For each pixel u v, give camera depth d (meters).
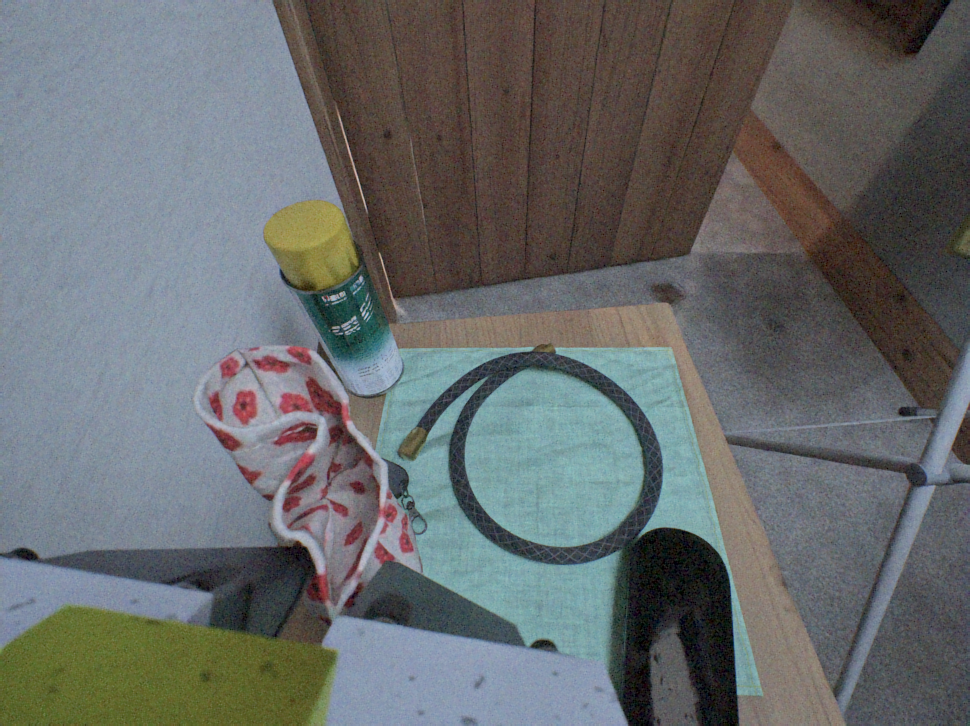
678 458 0.424
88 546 0.265
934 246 0.971
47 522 0.241
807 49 1.278
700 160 1.062
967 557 0.829
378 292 1.031
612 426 0.445
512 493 0.408
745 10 0.825
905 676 0.729
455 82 0.833
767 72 1.451
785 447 0.614
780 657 0.332
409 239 1.091
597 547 0.365
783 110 1.393
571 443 0.435
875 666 0.738
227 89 0.464
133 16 0.337
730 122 0.998
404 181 0.970
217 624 0.071
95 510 0.271
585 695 0.063
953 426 0.377
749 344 1.128
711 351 1.119
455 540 0.386
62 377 0.257
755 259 1.306
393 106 0.846
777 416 1.009
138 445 0.308
